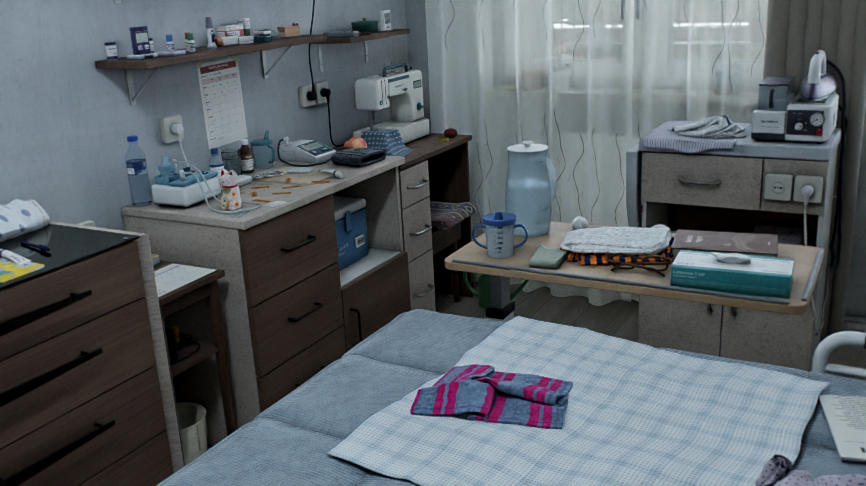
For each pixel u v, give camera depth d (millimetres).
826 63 3053
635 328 3605
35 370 1947
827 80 2897
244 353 2644
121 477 2203
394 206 3307
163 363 2293
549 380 1504
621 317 3723
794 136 2828
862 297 3548
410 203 3405
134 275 2172
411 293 3487
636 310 3789
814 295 2913
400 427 1391
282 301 2697
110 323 2121
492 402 1426
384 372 1594
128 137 2666
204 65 3005
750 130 3085
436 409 1418
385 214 3337
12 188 2406
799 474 1120
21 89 2399
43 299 1946
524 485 1221
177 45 2886
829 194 2960
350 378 1572
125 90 2715
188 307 2705
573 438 1336
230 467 1313
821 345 1597
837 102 2957
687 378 1503
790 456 1247
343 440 1387
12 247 2135
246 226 2496
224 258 2569
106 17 2624
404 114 3778
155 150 2849
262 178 2990
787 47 3104
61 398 2016
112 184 2708
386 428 1388
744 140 2925
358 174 2996
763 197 2902
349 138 3831
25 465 1949
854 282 3546
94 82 2610
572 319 3729
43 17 2436
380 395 1512
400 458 1300
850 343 1569
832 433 1303
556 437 1335
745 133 2983
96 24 2595
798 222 3200
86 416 2086
